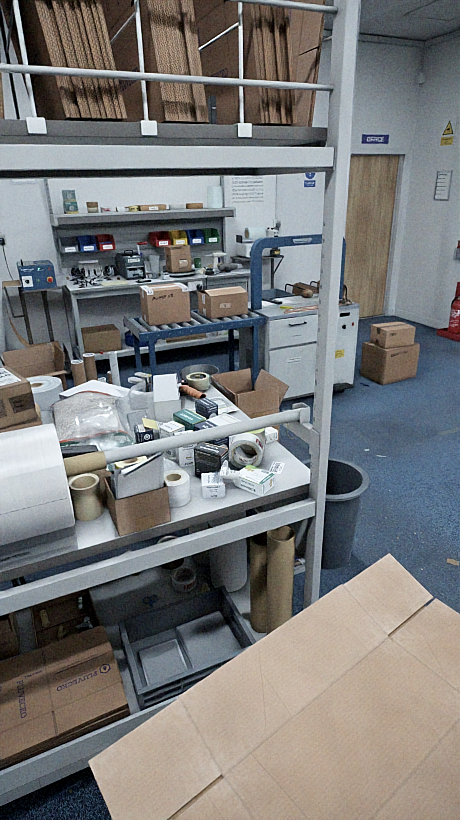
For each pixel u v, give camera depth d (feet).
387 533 8.616
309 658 3.541
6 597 3.702
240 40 3.103
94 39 2.788
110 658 5.261
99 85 2.875
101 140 3.179
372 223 20.713
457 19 15.829
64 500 3.578
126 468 3.607
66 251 15.142
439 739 3.076
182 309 11.747
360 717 3.214
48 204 15.080
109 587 6.614
